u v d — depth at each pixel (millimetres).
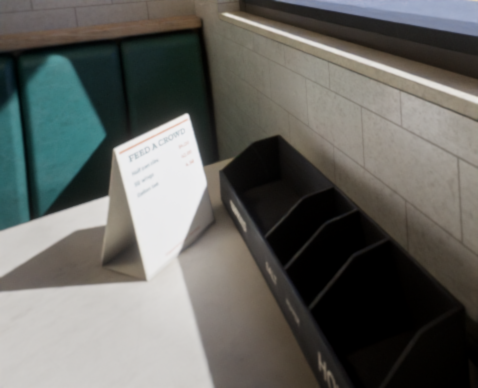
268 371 386
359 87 506
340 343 399
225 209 611
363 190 527
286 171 649
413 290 398
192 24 1168
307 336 384
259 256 489
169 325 439
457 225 390
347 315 403
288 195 623
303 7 729
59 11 1103
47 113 1004
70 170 1018
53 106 1009
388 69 459
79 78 1033
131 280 500
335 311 397
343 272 397
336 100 561
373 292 416
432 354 333
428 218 424
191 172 566
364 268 409
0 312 482
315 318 387
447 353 341
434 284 371
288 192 630
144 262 496
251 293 465
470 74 421
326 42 617
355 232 468
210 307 453
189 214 553
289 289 413
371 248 411
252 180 652
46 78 1006
